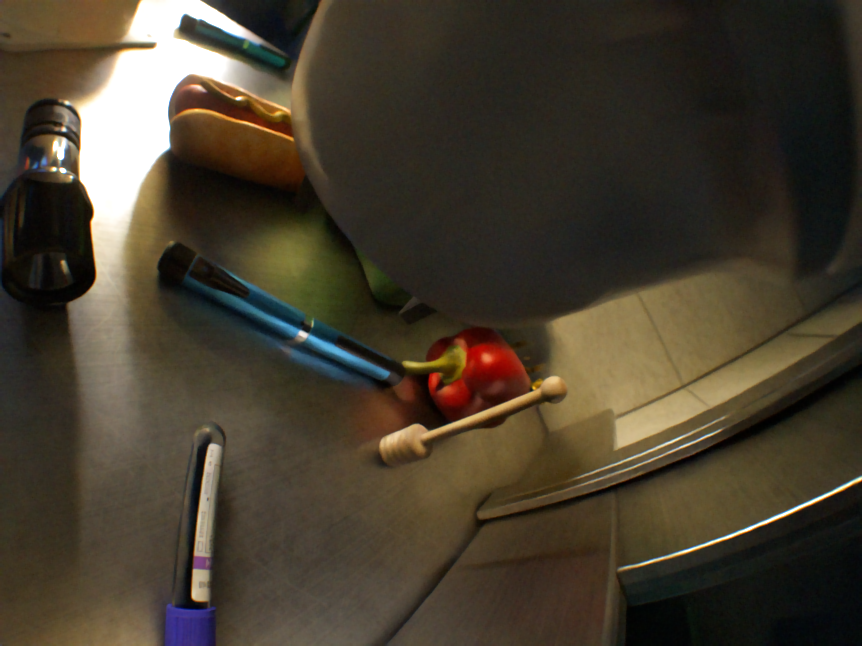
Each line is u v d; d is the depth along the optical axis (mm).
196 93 122
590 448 282
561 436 379
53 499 54
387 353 229
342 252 244
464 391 208
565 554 127
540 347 443
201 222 147
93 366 81
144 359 98
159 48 161
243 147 153
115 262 101
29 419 57
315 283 203
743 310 296
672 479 136
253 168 167
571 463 270
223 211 163
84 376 77
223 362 127
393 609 125
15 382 56
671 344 348
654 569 89
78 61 101
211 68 206
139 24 143
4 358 55
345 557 125
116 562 60
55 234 60
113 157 112
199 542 75
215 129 133
